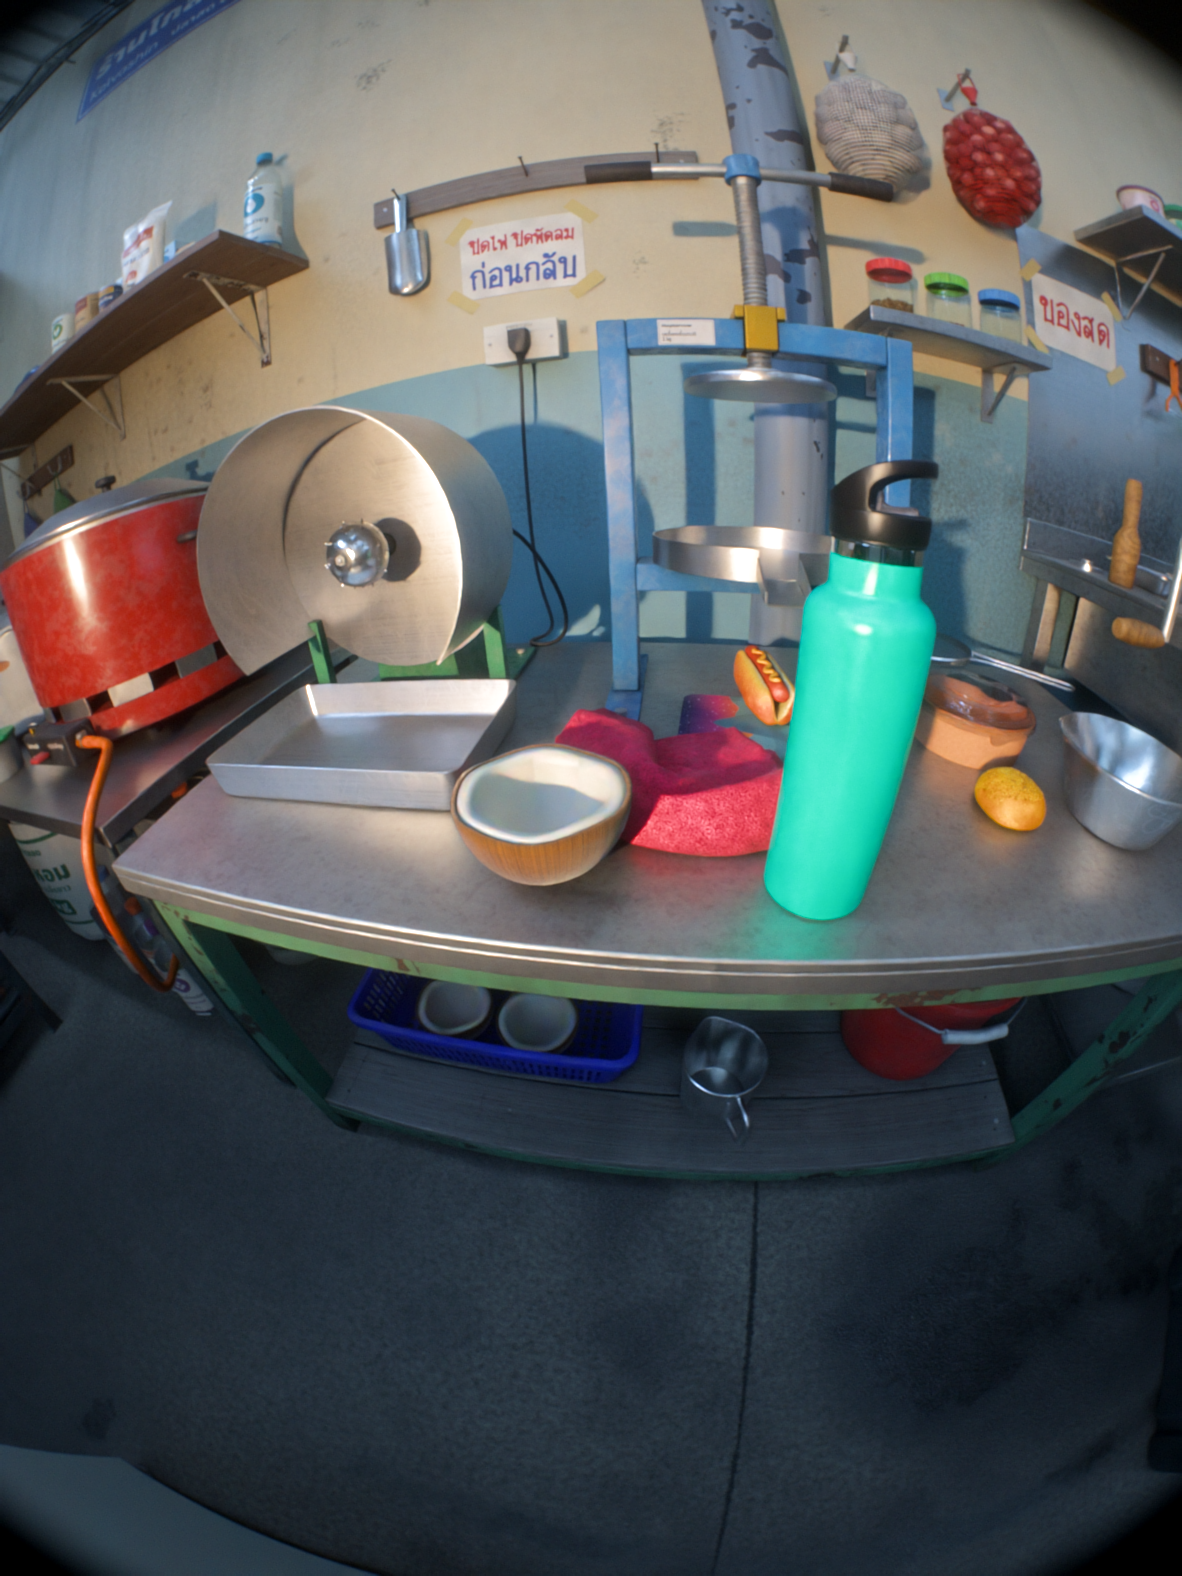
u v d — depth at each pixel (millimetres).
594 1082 675
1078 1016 555
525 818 394
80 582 484
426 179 498
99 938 1039
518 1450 296
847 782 260
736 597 865
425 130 427
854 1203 568
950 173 293
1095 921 264
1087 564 567
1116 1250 307
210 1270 466
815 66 244
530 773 395
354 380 738
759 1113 618
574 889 360
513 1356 426
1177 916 240
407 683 602
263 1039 567
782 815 308
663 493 791
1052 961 261
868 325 494
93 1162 565
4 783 586
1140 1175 391
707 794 365
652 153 433
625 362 425
